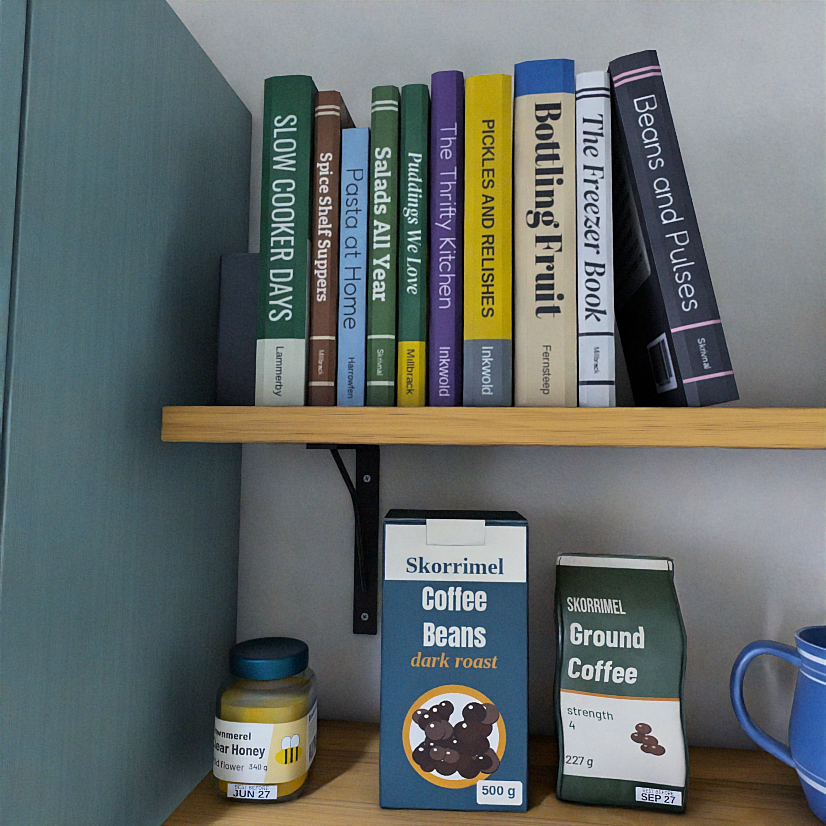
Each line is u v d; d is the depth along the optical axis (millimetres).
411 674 455
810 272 568
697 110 592
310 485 616
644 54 417
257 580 617
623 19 608
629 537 573
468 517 474
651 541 570
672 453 573
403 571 461
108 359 414
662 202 408
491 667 454
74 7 381
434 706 453
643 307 460
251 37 660
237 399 475
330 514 612
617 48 606
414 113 439
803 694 451
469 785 449
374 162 440
